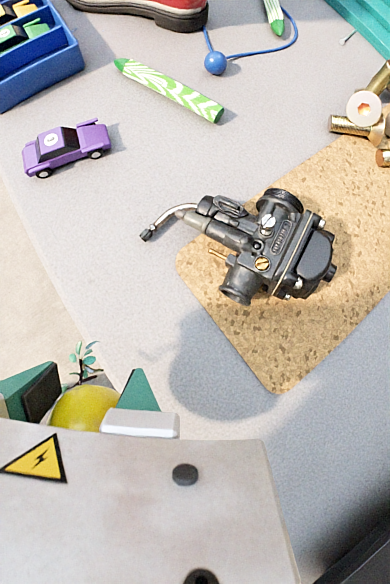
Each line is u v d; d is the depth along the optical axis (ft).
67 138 0.652
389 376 0.679
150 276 0.687
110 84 0.763
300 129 0.770
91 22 0.804
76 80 0.762
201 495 0.173
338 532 0.610
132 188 0.716
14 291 3.028
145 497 0.170
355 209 0.731
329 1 0.869
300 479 0.631
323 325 0.680
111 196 0.710
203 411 0.648
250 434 0.644
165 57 0.788
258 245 0.584
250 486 0.179
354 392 0.669
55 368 0.429
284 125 0.769
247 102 0.774
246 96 0.778
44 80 0.720
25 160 0.661
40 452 0.200
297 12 0.860
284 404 0.658
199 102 0.708
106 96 0.756
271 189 0.625
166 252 0.697
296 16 0.855
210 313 0.671
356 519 0.617
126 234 0.698
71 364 2.954
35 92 0.739
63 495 0.164
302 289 0.565
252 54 0.803
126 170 0.722
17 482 0.168
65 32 0.717
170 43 0.799
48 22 0.771
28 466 0.184
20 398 0.334
